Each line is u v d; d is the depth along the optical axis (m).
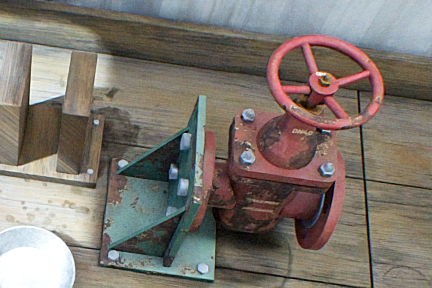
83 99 1.041
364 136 1.261
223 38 1.234
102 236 1.132
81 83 1.054
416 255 1.160
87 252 1.129
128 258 1.115
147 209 1.156
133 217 1.148
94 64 1.071
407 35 1.254
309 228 1.047
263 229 1.081
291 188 0.945
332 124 0.797
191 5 1.217
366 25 1.205
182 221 0.992
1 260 1.112
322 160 0.937
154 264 1.113
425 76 1.249
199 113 0.998
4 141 1.111
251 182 0.946
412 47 1.277
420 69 1.236
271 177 0.929
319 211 1.011
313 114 0.802
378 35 1.242
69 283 1.068
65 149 1.108
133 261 1.113
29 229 1.101
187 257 1.122
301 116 0.801
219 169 1.022
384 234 1.174
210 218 1.155
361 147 1.256
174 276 1.114
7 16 1.256
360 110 1.287
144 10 1.257
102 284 1.105
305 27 1.241
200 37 1.239
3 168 1.167
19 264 1.111
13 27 1.278
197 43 1.253
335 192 0.974
